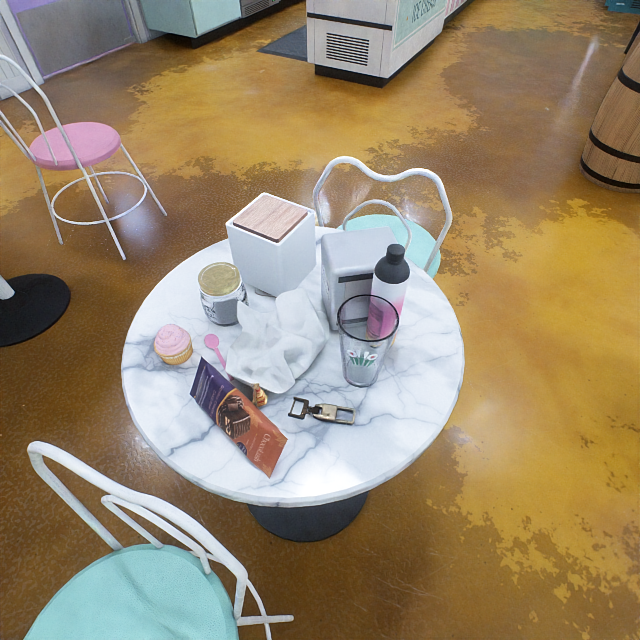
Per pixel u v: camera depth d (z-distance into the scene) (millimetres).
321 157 2589
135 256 1996
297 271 795
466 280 1884
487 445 1382
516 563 1161
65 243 2061
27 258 1990
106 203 2279
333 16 3049
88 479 491
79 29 3485
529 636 1056
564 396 1500
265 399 653
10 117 2960
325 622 1076
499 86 3285
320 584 1130
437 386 676
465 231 2112
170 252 2014
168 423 636
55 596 719
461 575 1143
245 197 2312
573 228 2125
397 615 1085
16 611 1093
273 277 765
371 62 3140
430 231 2113
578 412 1459
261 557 1172
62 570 1153
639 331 1691
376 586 1127
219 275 709
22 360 1609
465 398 1496
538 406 1474
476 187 2369
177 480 1311
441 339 738
